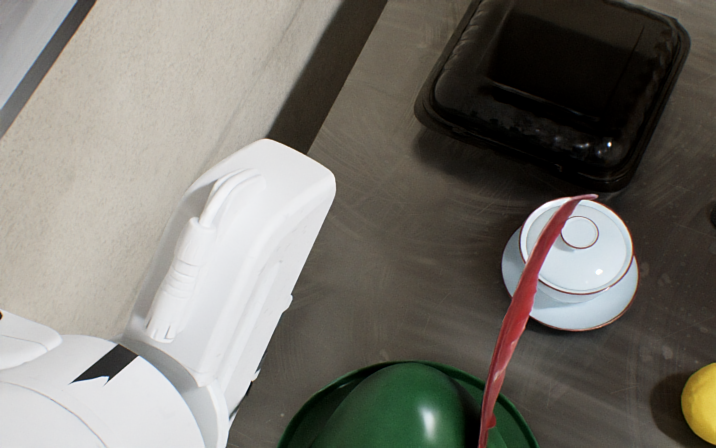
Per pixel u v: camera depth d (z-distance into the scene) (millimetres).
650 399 992
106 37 875
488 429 899
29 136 817
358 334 1036
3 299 859
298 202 400
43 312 928
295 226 404
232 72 1143
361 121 1156
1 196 808
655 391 995
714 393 930
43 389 331
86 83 870
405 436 852
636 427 980
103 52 879
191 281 373
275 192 399
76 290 972
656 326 1027
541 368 1011
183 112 1061
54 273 923
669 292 1043
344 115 1160
